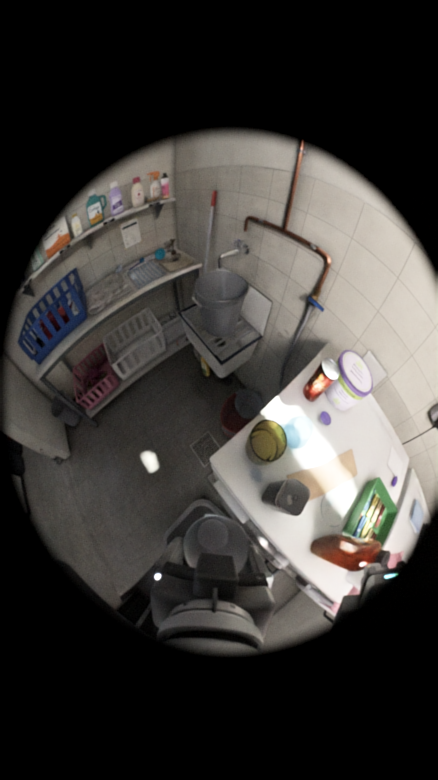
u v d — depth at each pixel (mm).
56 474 1011
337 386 412
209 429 1427
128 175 458
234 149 336
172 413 1457
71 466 1098
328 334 662
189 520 905
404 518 283
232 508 408
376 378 525
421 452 381
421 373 326
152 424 1397
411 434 428
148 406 1463
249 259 785
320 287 549
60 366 1063
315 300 599
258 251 709
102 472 1151
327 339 680
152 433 1364
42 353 584
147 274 952
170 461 1284
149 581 332
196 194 702
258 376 1340
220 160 426
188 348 1766
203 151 409
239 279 873
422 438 371
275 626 564
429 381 297
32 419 708
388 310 370
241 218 641
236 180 483
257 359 1236
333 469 376
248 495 349
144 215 819
